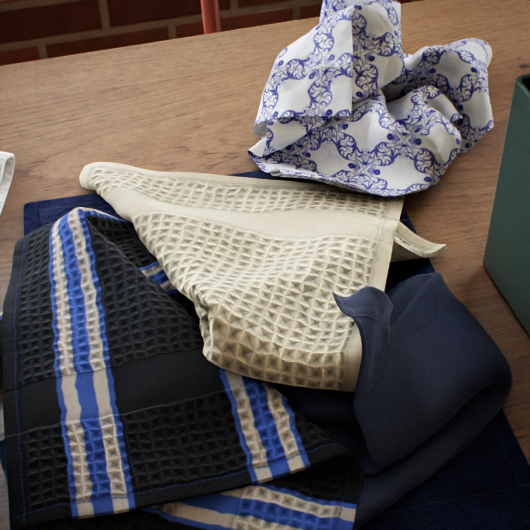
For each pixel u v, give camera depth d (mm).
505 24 822
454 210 639
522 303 551
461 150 686
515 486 473
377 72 658
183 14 1550
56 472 461
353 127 645
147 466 466
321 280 530
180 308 535
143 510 457
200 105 741
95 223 595
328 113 646
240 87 759
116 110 739
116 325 526
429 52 687
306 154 675
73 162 690
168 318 525
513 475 478
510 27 818
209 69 780
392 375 495
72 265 558
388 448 465
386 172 644
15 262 588
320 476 469
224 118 727
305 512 449
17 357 520
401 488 464
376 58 660
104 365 509
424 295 545
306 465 460
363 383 469
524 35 808
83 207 593
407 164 638
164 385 496
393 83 700
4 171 679
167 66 785
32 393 498
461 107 686
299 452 467
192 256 547
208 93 753
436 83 706
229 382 494
